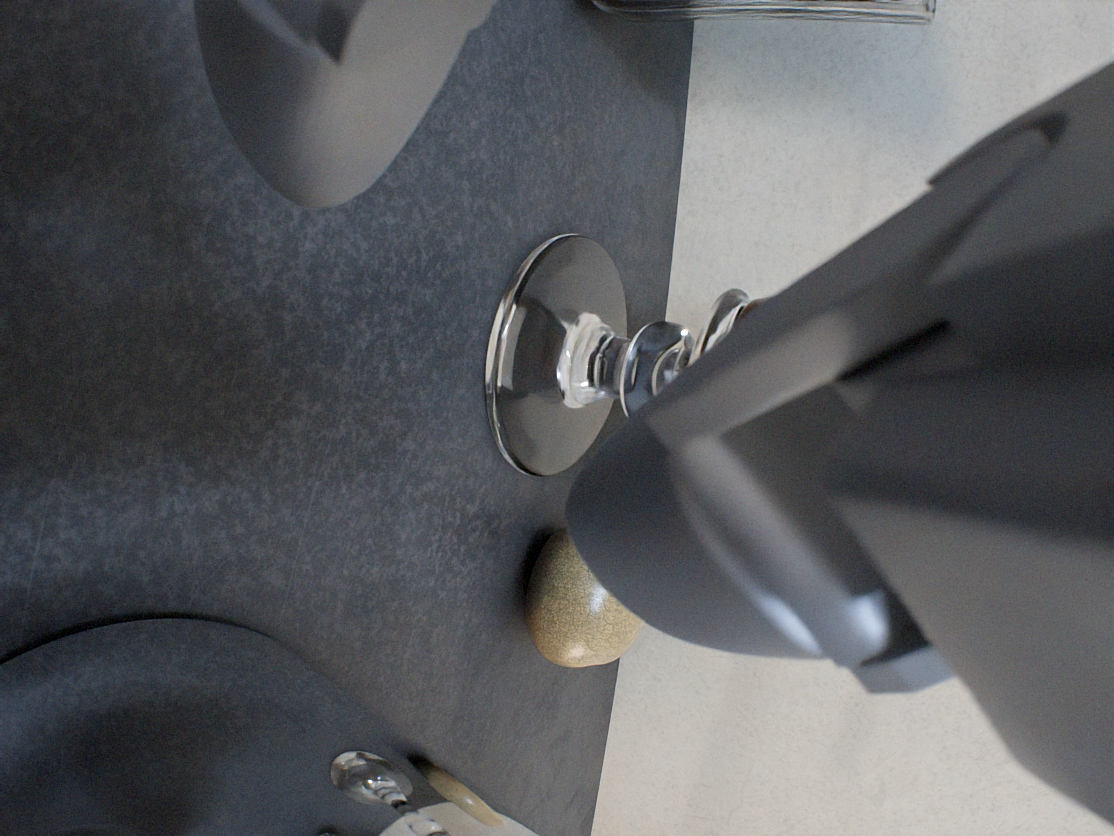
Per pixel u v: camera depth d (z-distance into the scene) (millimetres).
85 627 98
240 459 123
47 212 81
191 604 118
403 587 174
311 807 75
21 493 86
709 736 322
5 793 61
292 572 140
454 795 94
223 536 123
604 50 200
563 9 177
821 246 256
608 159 217
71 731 73
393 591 171
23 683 78
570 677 280
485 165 166
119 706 80
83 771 67
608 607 207
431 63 50
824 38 237
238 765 77
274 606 137
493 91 161
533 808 280
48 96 76
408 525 171
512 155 174
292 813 73
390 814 80
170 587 113
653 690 335
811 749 293
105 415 97
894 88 227
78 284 88
